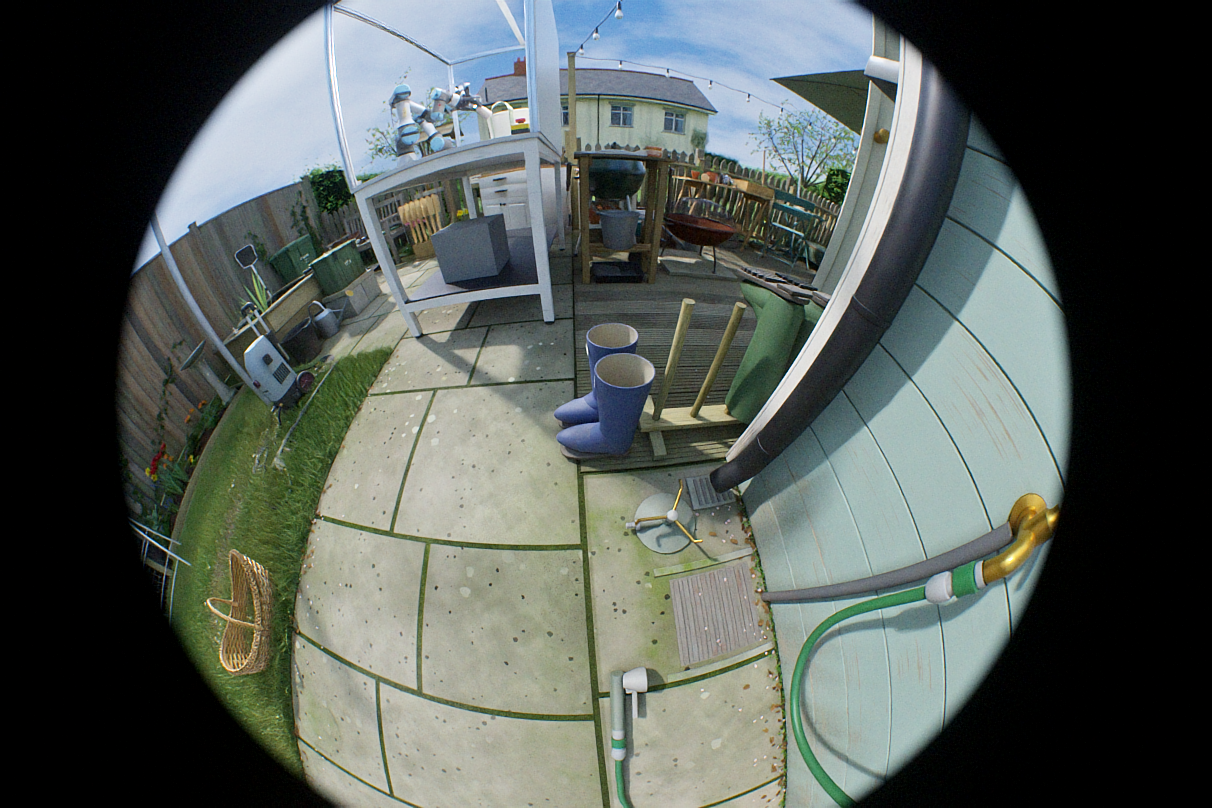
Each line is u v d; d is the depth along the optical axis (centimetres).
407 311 105.5
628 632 44.3
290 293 97.5
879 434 24.2
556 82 79.2
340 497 60.7
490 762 18.3
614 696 32.2
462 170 127.3
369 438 77.5
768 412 53.0
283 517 48.7
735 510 62.9
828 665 20.3
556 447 77.6
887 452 22.5
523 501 66.2
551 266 176.7
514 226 214.8
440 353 109.7
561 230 189.5
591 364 63.7
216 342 40.3
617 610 48.0
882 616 15.3
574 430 70.6
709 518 62.1
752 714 25.0
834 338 26.1
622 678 34.8
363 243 207.7
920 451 16.6
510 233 176.3
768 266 212.0
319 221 184.5
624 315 127.7
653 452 72.8
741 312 47.5
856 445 28.9
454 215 234.9
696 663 37.6
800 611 34.0
